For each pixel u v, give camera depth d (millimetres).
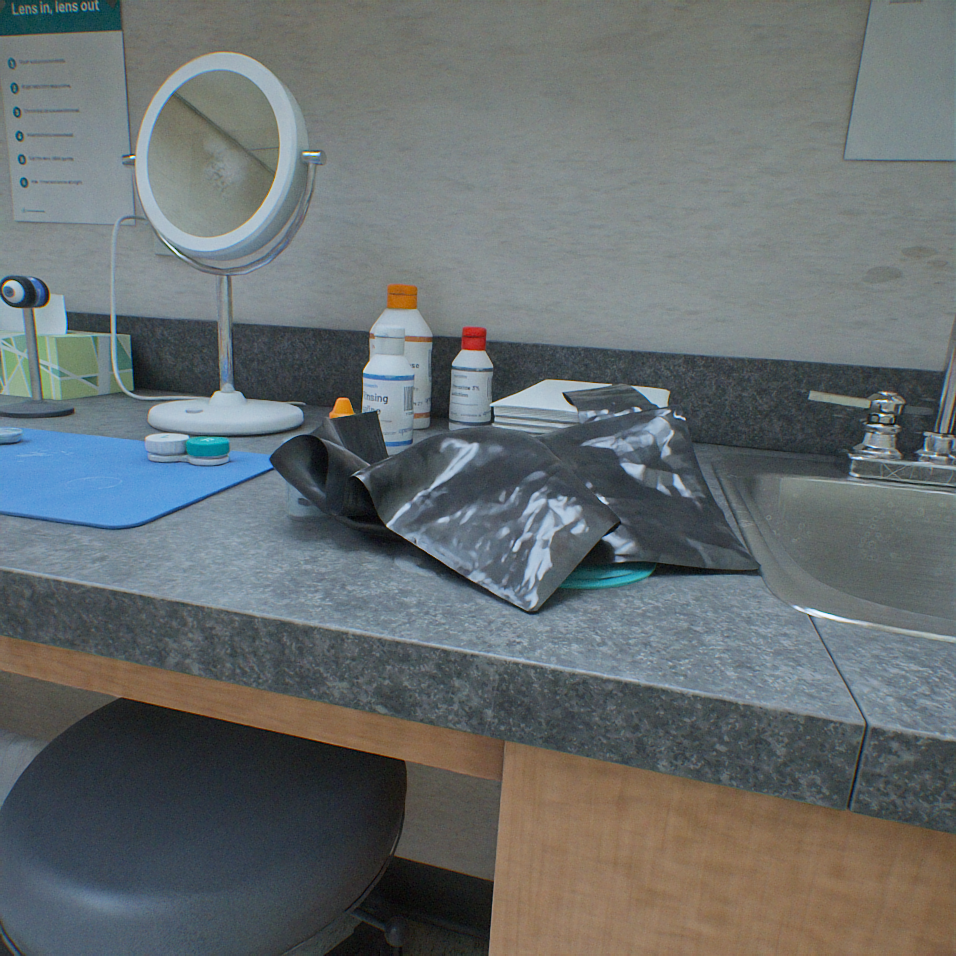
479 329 712
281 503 440
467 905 1009
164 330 896
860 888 281
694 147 708
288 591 308
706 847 294
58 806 567
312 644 281
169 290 902
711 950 306
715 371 734
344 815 580
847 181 680
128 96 854
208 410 663
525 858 320
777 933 295
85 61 855
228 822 558
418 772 981
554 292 777
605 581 336
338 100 789
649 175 724
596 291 765
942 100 644
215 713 384
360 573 333
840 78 662
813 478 606
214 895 499
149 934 481
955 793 228
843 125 670
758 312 728
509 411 495
